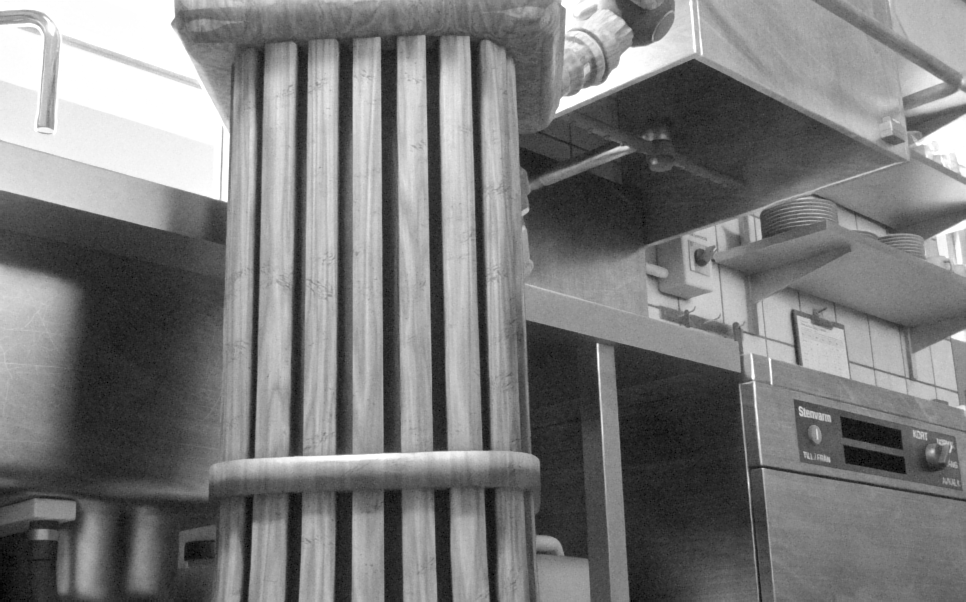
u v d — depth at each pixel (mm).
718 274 2957
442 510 1000
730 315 2952
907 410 1976
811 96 2101
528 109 1241
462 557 967
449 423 1001
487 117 1084
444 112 1077
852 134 2181
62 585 1233
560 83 1240
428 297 1029
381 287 1032
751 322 2989
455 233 1046
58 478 1156
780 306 3113
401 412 1003
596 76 1540
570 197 2554
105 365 1205
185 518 1319
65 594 1232
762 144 2529
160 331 1253
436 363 1036
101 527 1256
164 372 1247
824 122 2131
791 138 2483
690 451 1749
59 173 1071
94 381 1194
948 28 4256
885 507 1861
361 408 1003
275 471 985
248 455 1009
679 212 2645
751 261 2934
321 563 967
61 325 1182
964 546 2003
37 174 1057
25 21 1558
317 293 1032
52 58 1537
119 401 1208
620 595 1460
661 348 1598
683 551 1726
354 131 1072
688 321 2780
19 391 1142
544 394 1869
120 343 1220
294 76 1093
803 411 1766
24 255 1170
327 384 1010
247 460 990
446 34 1097
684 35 1904
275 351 1020
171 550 1314
